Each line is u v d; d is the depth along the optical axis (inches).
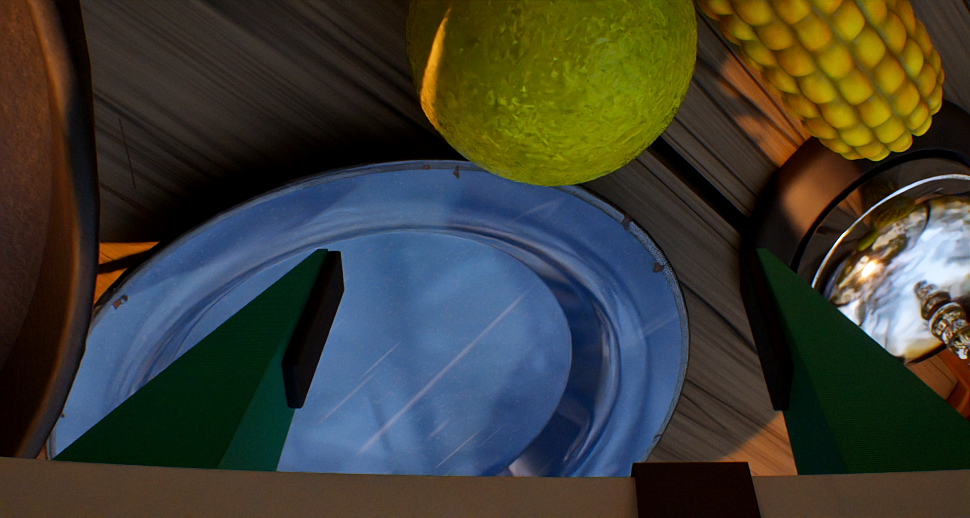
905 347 15.08
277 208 12.13
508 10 9.59
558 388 16.59
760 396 18.50
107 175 12.16
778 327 5.58
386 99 12.64
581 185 13.21
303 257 13.60
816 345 5.22
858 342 5.23
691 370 17.47
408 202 12.69
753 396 18.44
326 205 12.34
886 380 4.87
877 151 13.05
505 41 9.62
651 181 14.64
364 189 12.33
